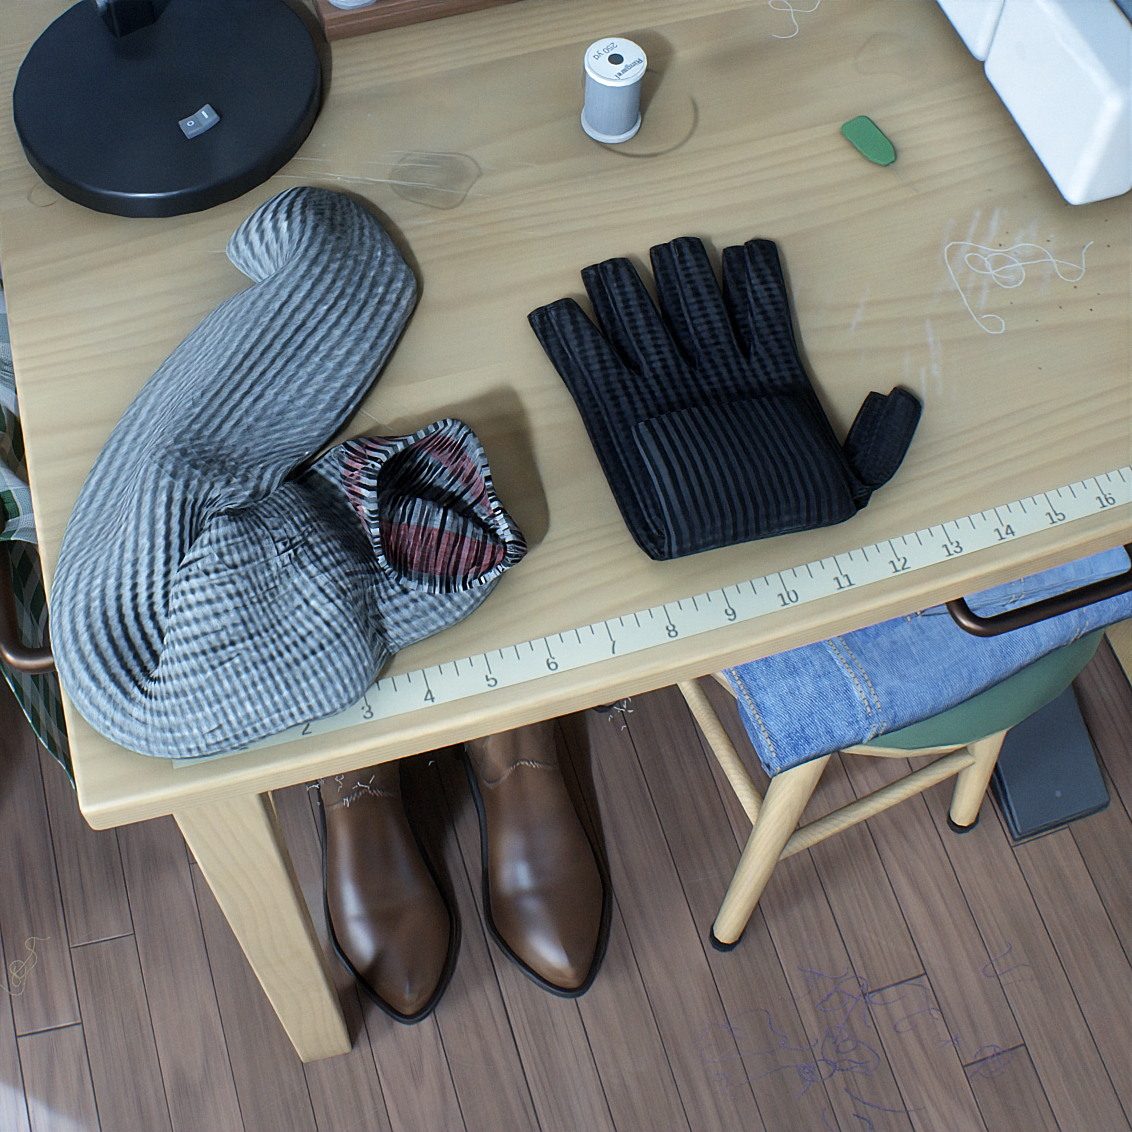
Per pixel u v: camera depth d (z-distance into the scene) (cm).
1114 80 69.2
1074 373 70.0
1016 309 72.3
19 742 140.3
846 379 70.6
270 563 62.0
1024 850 128.8
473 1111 119.3
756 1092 118.7
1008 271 73.6
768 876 115.6
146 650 63.1
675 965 125.4
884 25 83.7
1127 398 69.0
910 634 88.1
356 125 81.2
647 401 68.5
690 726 138.1
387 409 71.0
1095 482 66.5
